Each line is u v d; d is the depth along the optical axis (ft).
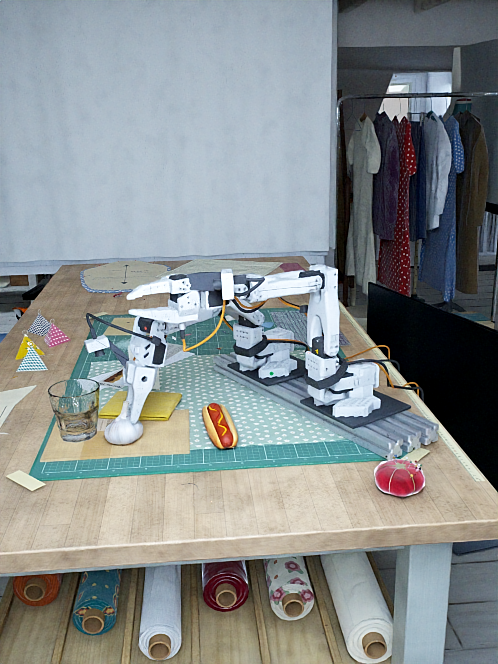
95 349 3.687
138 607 4.779
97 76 8.401
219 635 4.508
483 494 3.290
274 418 4.119
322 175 8.941
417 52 20.650
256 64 8.516
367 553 5.229
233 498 3.302
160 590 4.541
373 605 4.273
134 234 8.970
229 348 5.347
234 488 3.389
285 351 4.548
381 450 3.628
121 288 7.230
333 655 4.262
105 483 3.461
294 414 4.167
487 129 15.286
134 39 8.285
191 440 3.867
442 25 18.307
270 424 4.042
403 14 18.146
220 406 4.092
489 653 6.378
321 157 8.877
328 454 3.679
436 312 8.530
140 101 8.505
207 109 8.588
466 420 8.276
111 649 4.411
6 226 8.829
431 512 3.154
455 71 16.816
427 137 12.779
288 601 4.503
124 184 8.788
